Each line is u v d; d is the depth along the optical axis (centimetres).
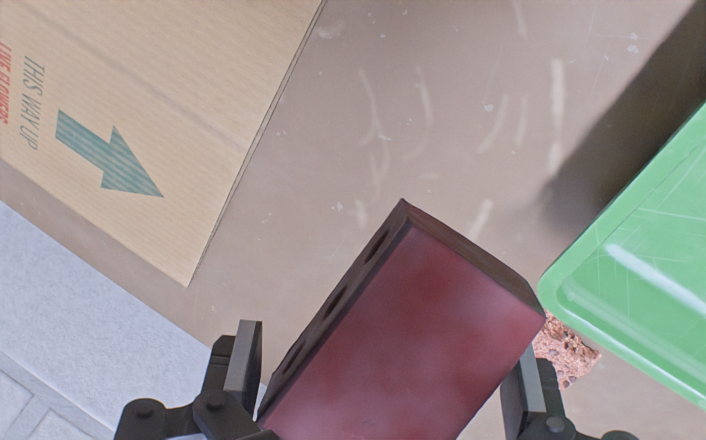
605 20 35.5
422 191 47.7
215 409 24.1
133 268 68.2
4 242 71.5
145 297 70.7
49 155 59.2
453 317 26.0
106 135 53.9
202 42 44.2
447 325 26.0
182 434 23.8
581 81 38.2
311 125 47.9
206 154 50.5
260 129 49.6
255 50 43.1
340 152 48.4
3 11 49.6
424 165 46.3
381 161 47.5
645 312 42.9
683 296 43.5
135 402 24.0
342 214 52.1
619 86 37.4
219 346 27.4
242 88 45.3
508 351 26.1
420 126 44.5
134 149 53.6
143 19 44.9
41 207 68.3
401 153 46.4
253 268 60.4
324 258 55.9
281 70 43.3
